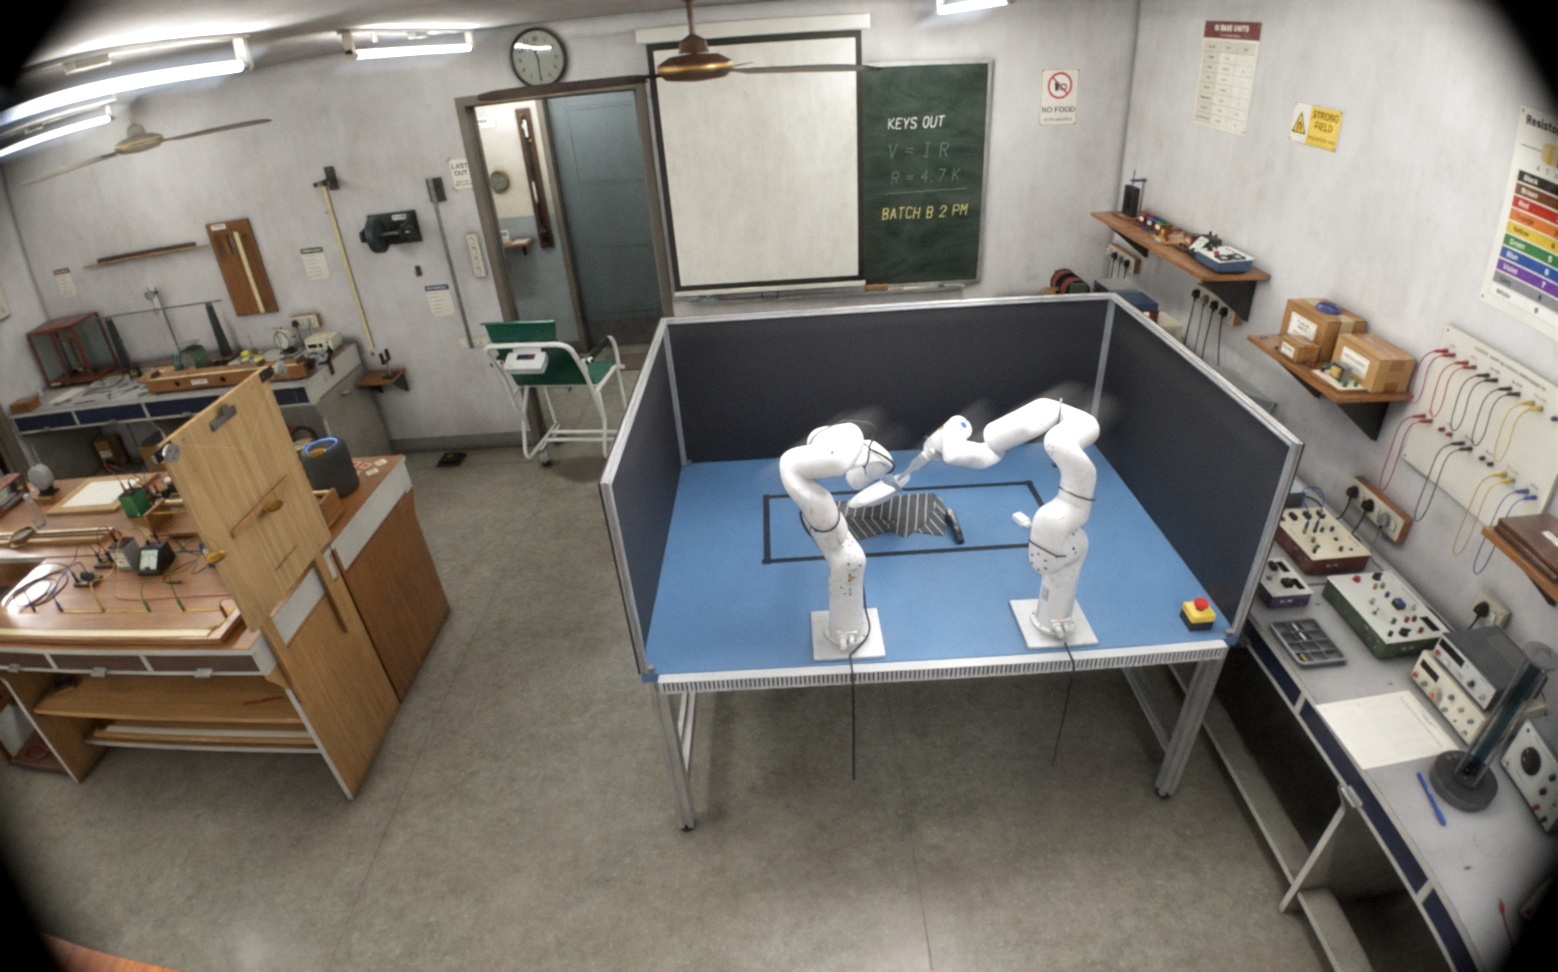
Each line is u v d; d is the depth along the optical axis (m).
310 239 4.196
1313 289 2.561
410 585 3.133
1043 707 2.800
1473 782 1.490
